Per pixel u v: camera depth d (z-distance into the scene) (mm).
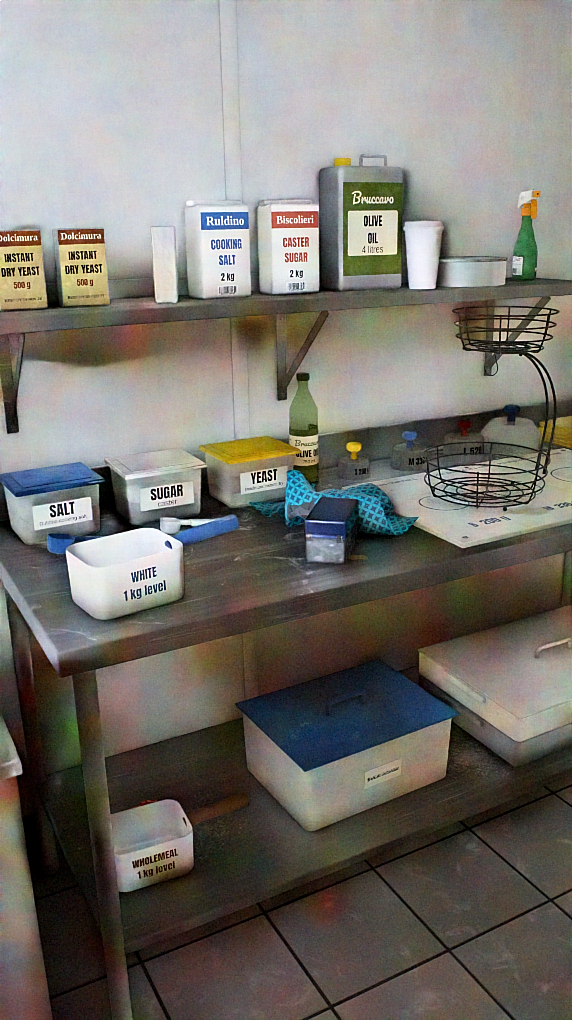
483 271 2059
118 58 1782
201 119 1898
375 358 2282
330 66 2007
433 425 2406
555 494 1979
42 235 1806
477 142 2254
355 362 2256
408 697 2054
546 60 2289
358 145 2095
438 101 2167
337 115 2048
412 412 2386
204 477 2113
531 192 2174
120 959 1566
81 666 1332
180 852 1720
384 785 1934
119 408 1987
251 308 1765
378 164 2135
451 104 2187
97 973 1834
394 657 2596
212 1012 1737
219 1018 1723
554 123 2356
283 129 1994
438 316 2342
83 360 1918
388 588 1584
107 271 1891
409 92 2122
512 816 2307
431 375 2384
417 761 1968
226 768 2093
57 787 2029
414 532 1788
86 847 1828
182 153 1899
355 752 1845
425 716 1973
